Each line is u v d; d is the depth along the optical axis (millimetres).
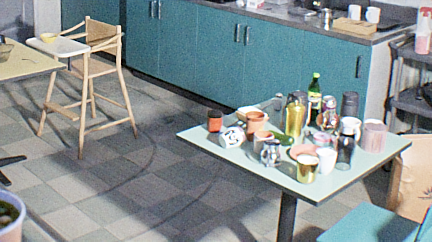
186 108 4791
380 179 3554
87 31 4300
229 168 3791
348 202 3316
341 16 4019
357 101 2570
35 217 1801
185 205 3365
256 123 2477
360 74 3559
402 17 3891
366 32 3561
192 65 4793
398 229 2269
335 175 2199
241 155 2395
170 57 4999
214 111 2630
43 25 6477
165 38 5020
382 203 3277
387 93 3733
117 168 3818
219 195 3465
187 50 4819
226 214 3259
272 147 2280
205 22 4613
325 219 3157
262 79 4216
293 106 2527
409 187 2842
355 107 2570
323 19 3832
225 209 3311
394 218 2352
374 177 3584
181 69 4907
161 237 3056
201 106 4828
